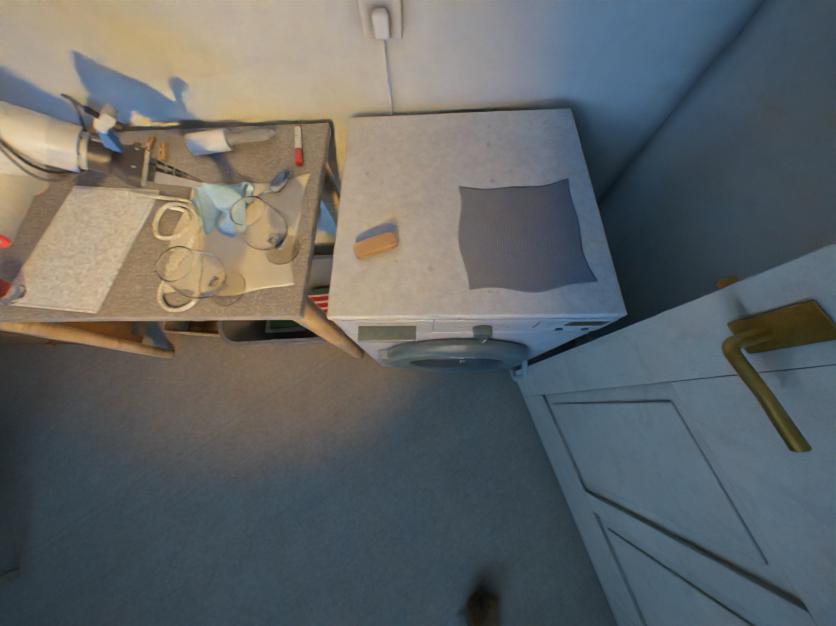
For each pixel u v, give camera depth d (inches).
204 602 43.67
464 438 49.81
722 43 26.87
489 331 24.77
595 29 25.93
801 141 21.79
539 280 23.76
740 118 25.97
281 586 43.89
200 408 53.76
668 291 33.93
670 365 19.74
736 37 26.22
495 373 53.38
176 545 46.40
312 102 32.31
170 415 53.58
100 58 28.32
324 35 26.46
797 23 21.94
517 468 47.85
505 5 24.41
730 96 26.80
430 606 42.23
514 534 44.74
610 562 36.85
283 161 30.40
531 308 22.99
